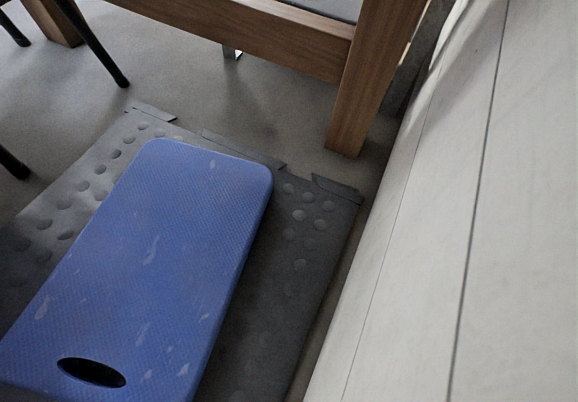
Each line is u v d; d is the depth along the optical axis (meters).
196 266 0.424
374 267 0.307
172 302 0.398
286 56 0.475
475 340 0.105
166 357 0.367
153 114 0.593
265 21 0.441
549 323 0.080
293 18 0.426
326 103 0.657
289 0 0.627
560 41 0.139
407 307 0.177
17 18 0.718
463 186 0.172
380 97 0.445
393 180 0.421
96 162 0.529
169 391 0.350
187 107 0.622
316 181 0.549
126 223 0.448
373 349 0.204
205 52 0.712
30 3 0.613
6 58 0.651
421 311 0.156
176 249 0.434
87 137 0.567
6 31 0.693
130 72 0.661
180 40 0.727
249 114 0.625
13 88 0.612
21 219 0.469
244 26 0.462
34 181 0.513
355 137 0.534
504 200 0.125
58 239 0.457
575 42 0.127
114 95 0.624
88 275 0.408
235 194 0.486
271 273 0.455
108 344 0.369
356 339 0.256
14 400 0.361
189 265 0.424
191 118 0.608
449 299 0.134
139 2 0.512
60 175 0.523
